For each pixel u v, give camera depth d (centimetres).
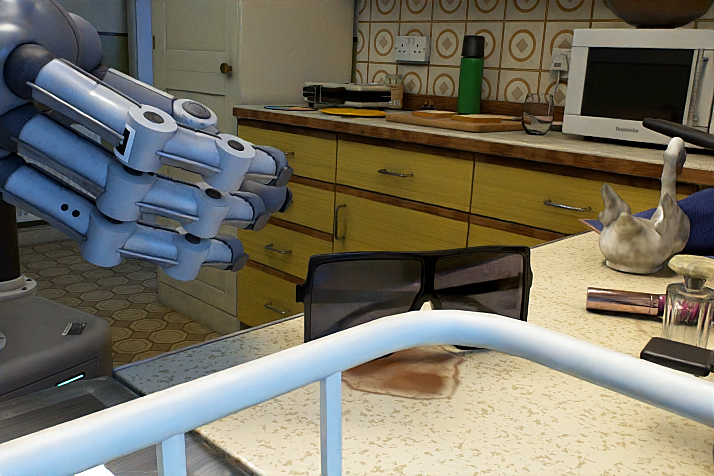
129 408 8.9
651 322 47.6
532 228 165.9
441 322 12.7
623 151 153.3
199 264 37.3
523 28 223.1
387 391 35.7
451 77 245.5
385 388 35.8
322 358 11.0
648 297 47.7
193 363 37.8
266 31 243.7
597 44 165.6
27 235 381.2
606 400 35.9
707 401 10.2
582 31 167.7
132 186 33.0
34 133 33.1
